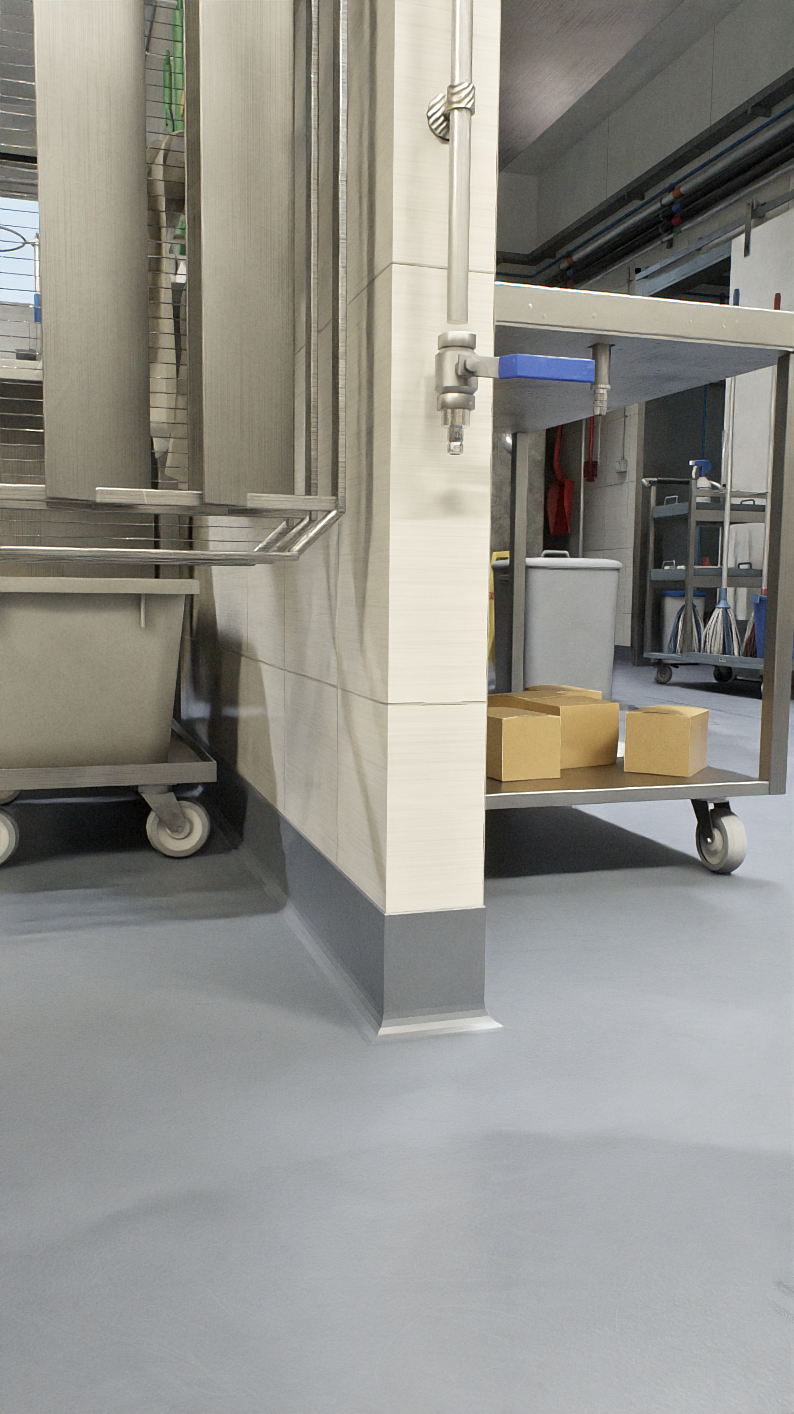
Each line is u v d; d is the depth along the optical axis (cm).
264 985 119.6
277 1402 58.3
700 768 174.8
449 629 104.6
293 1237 73.0
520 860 177.2
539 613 426.6
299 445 137.4
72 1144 85.0
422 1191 78.8
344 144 101.2
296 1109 91.0
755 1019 111.6
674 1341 63.3
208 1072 97.9
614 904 152.5
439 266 100.8
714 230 585.7
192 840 176.1
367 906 111.0
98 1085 95.1
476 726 106.4
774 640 164.2
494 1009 113.4
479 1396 58.8
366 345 108.0
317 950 129.5
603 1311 65.9
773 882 165.3
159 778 169.8
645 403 656.3
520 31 113.6
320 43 123.0
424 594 103.5
